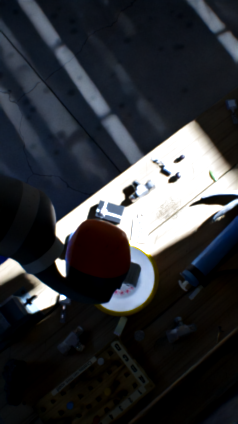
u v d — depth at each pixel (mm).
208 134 1342
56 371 1158
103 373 1127
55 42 2428
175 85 2358
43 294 1212
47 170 2226
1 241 677
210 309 1202
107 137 2275
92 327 1188
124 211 1276
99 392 1115
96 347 1175
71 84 2358
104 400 1110
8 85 2356
